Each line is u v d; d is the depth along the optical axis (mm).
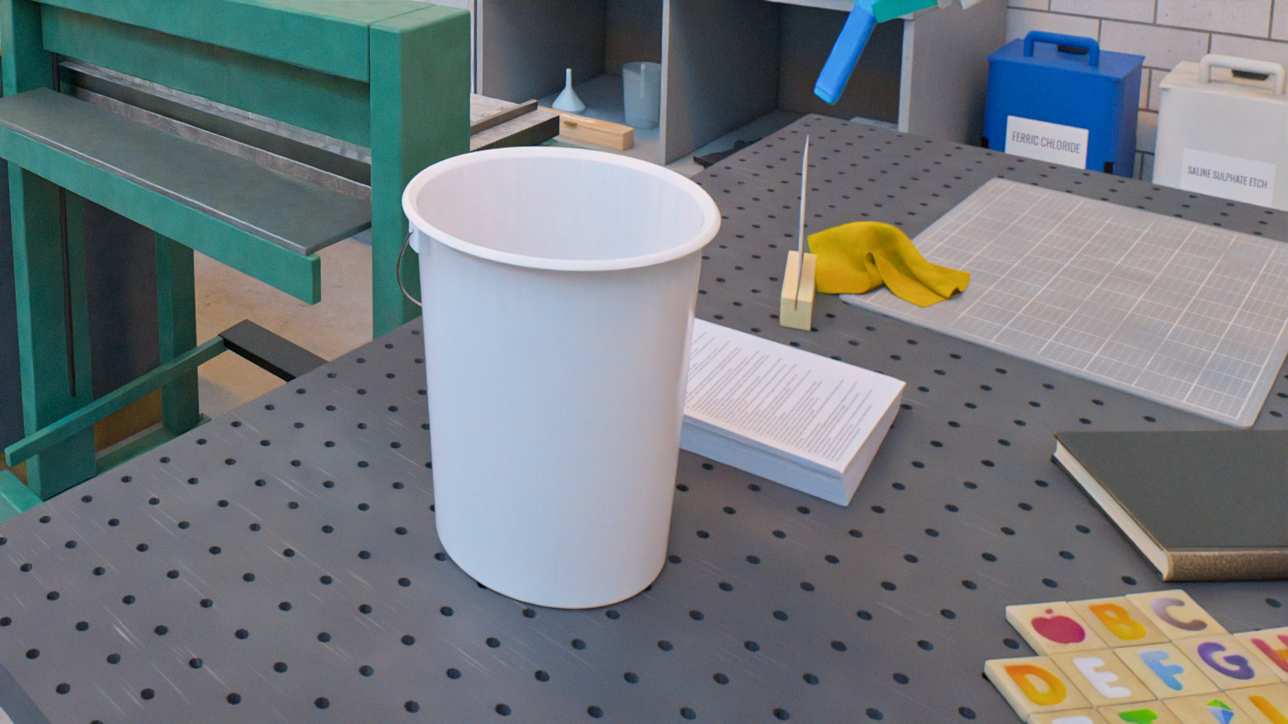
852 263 1534
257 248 1683
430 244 1011
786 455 1106
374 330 1675
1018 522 1023
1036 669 847
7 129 2269
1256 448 1035
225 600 1026
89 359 2659
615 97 3623
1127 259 1488
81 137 2140
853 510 1067
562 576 974
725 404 1193
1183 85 2356
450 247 981
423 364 1398
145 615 1015
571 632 954
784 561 1010
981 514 1040
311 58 1716
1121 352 1271
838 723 834
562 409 942
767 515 1073
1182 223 1575
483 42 3457
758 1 3270
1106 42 2721
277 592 1032
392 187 1613
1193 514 961
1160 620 872
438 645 954
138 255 2935
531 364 944
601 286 914
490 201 1161
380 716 887
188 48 2067
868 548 1014
